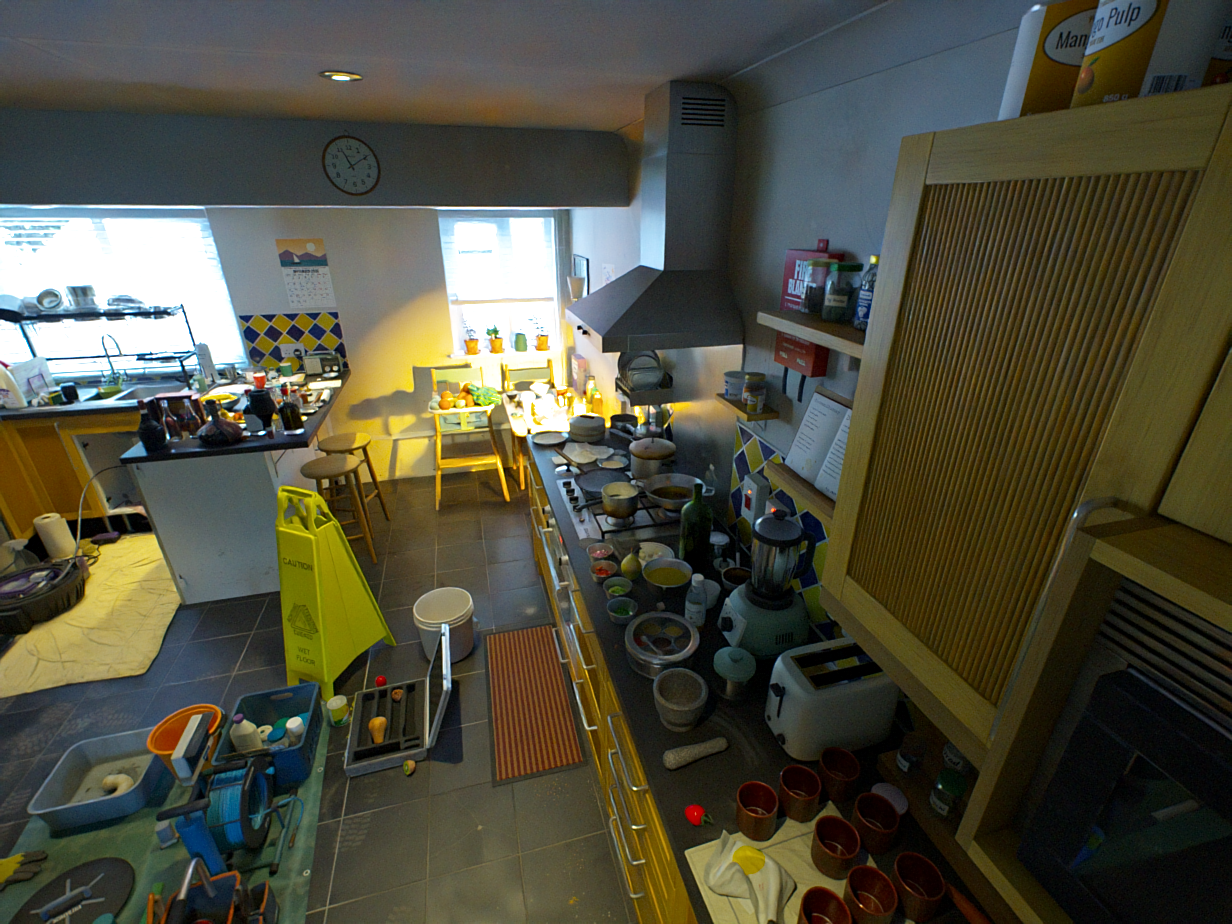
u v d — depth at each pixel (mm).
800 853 1068
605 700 1709
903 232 745
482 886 1860
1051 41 622
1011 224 606
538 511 3049
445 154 2593
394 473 4665
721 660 1382
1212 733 439
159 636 2931
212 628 3007
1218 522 461
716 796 1174
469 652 2833
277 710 2407
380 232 4041
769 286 1693
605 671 1654
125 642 2892
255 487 3031
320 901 1819
